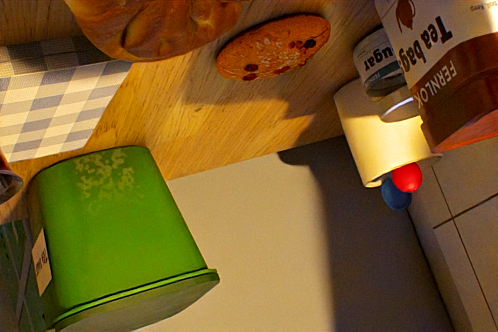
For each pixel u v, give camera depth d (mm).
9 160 664
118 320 737
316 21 635
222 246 1019
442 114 589
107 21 433
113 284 730
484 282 970
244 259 1021
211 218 1026
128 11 425
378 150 820
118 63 555
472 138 628
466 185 957
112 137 760
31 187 801
